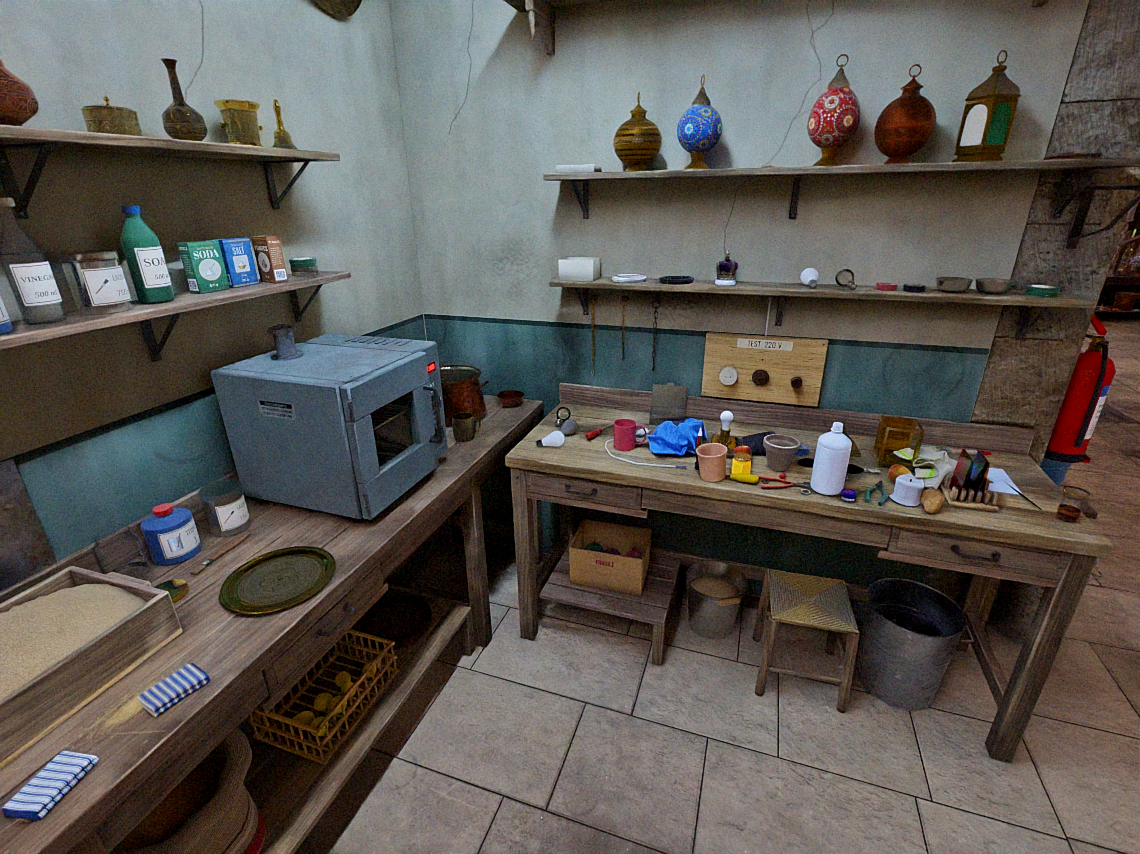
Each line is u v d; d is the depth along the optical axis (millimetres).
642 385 2372
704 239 2079
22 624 1078
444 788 1759
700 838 1612
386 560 1575
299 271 1769
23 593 1173
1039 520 1573
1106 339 6754
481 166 2260
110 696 1061
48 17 1182
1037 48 1596
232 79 1586
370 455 1522
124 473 1432
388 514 1652
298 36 1779
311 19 1819
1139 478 3549
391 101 2229
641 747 1879
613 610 2180
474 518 2062
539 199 2230
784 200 1946
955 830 1623
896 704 2002
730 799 1715
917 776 1773
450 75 2170
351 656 1961
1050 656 1637
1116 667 2162
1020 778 1762
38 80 1178
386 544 1526
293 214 1840
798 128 1856
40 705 971
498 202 2291
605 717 1989
